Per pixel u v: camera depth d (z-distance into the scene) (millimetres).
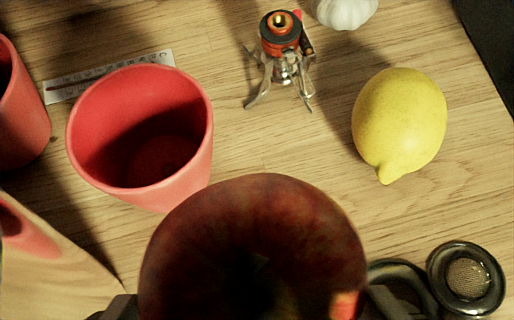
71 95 488
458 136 444
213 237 128
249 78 483
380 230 415
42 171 458
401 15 501
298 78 456
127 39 512
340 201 427
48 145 468
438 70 472
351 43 491
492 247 403
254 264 118
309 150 448
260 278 128
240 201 132
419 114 378
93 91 377
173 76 382
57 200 445
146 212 435
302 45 417
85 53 509
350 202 426
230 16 515
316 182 436
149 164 444
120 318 133
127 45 509
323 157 445
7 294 196
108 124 407
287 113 465
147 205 385
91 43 513
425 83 392
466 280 383
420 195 424
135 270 415
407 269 399
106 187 342
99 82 377
